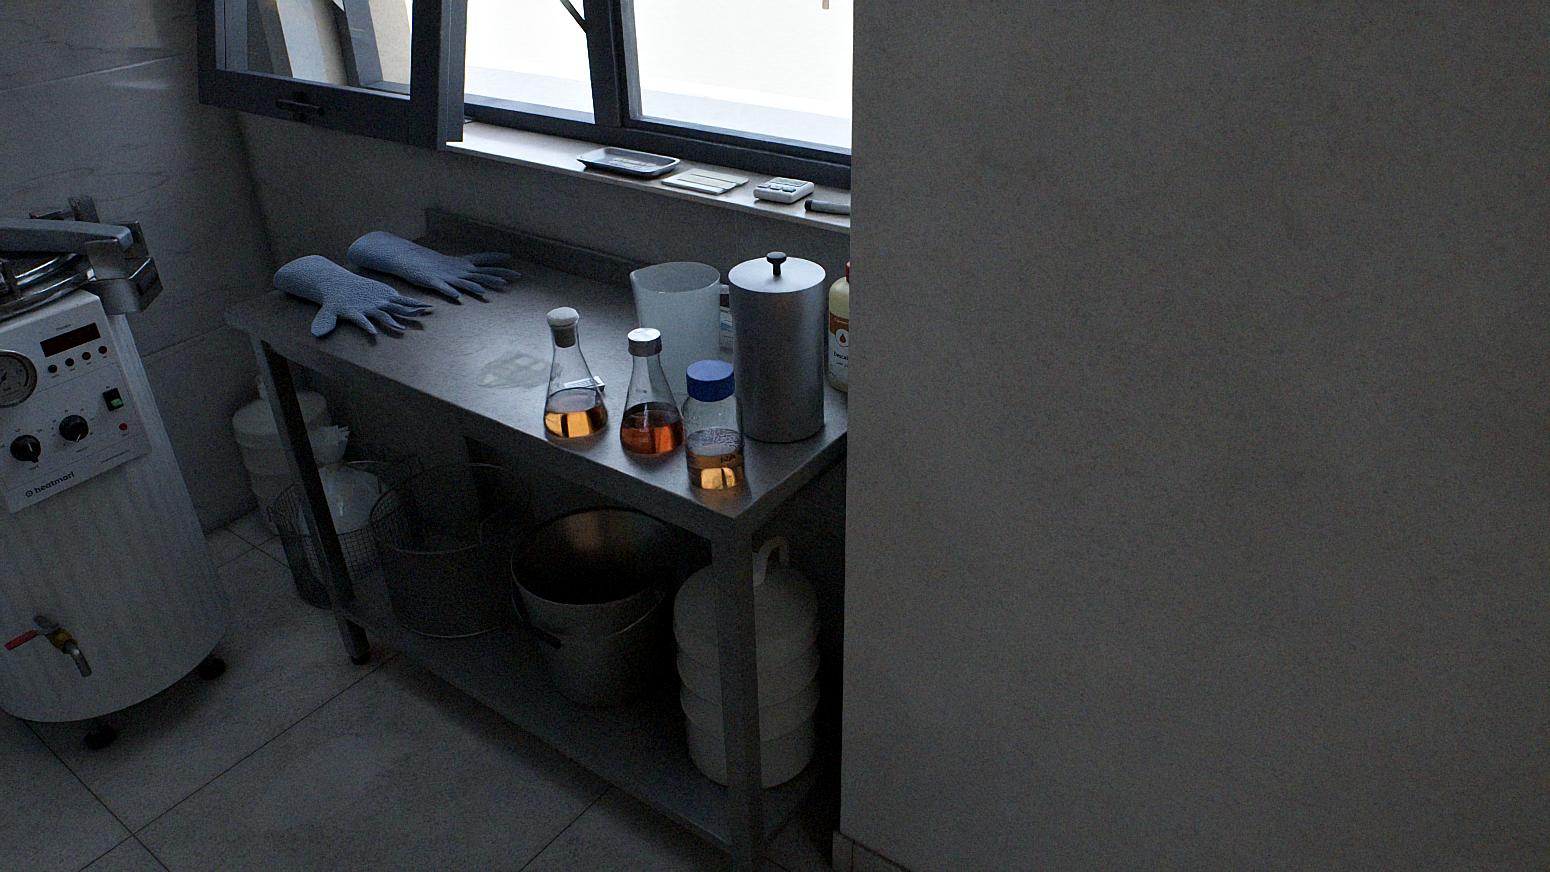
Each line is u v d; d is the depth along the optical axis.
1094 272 0.971
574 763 1.856
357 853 1.689
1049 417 1.069
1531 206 0.742
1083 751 1.240
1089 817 1.282
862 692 1.433
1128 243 0.940
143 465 1.761
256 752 1.880
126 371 1.718
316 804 1.777
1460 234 0.779
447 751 1.883
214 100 1.851
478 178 1.849
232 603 2.255
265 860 1.676
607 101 1.751
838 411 1.355
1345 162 0.805
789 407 1.262
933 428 1.163
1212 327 0.927
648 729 1.711
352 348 1.548
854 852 1.599
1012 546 1.170
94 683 1.788
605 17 1.674
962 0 0.931
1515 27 0.702
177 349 2.295
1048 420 1.071
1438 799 0.991
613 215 1.688
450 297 1.712
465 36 1.530
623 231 1.691
